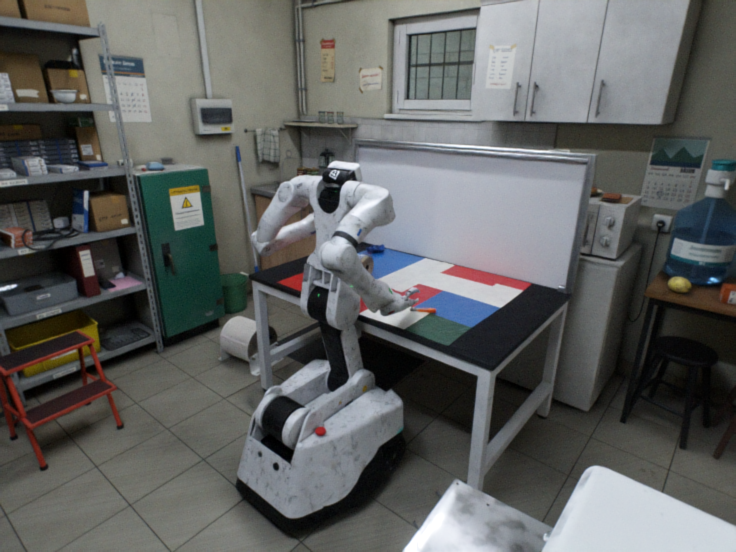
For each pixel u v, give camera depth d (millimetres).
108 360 2973
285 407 1771
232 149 3582
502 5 2415
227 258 3779
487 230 2409
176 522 1838
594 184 2649
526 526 857
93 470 2096
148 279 2915
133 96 2951
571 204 2108
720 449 2169
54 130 2676
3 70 2333
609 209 2207
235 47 3408
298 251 3658
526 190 2222
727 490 2015
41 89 2464
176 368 2885
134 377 2791
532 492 1987
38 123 2612
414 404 2553
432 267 2537
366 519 1853
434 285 2290
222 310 3319
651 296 2150
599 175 2620
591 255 2349
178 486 2008
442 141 3182
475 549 812
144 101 3008
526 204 2240
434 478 2054
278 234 1985
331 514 1788
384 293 1609
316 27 3632
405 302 1812
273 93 3752
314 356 3018
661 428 2386
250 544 1748
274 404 1794
